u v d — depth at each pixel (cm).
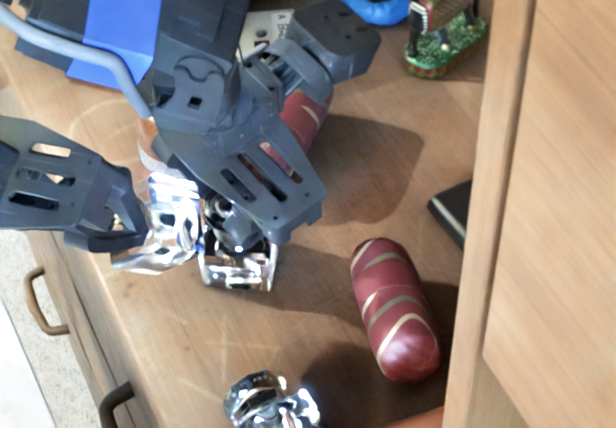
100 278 92.5
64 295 143.4
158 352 87.7
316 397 84.1
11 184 69.8
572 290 42.0
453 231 90.0
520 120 41.3
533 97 39.8
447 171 95.4
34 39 63.8
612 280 39.1
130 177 72.4
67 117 103.4
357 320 87.7
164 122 73.4
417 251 90.9
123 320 89.8
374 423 82.4
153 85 72.6
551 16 36.9
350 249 91.7
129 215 74.5
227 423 83.6
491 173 44.7
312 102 94.4
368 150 97.6
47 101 104.8
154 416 91.5
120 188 68.0
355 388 84.2
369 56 77.8
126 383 101.5
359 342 86.5
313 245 92.3
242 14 68.4
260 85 75.7
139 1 66.1
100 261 93.4
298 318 88.3
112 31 65.0
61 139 68.7
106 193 67.3
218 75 67.6
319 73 75.9
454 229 89.9
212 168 77.5
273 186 78.8
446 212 90.7
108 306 95.7
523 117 41.0
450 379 56.8
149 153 93.9
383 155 97.1
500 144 43.2
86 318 122.7
